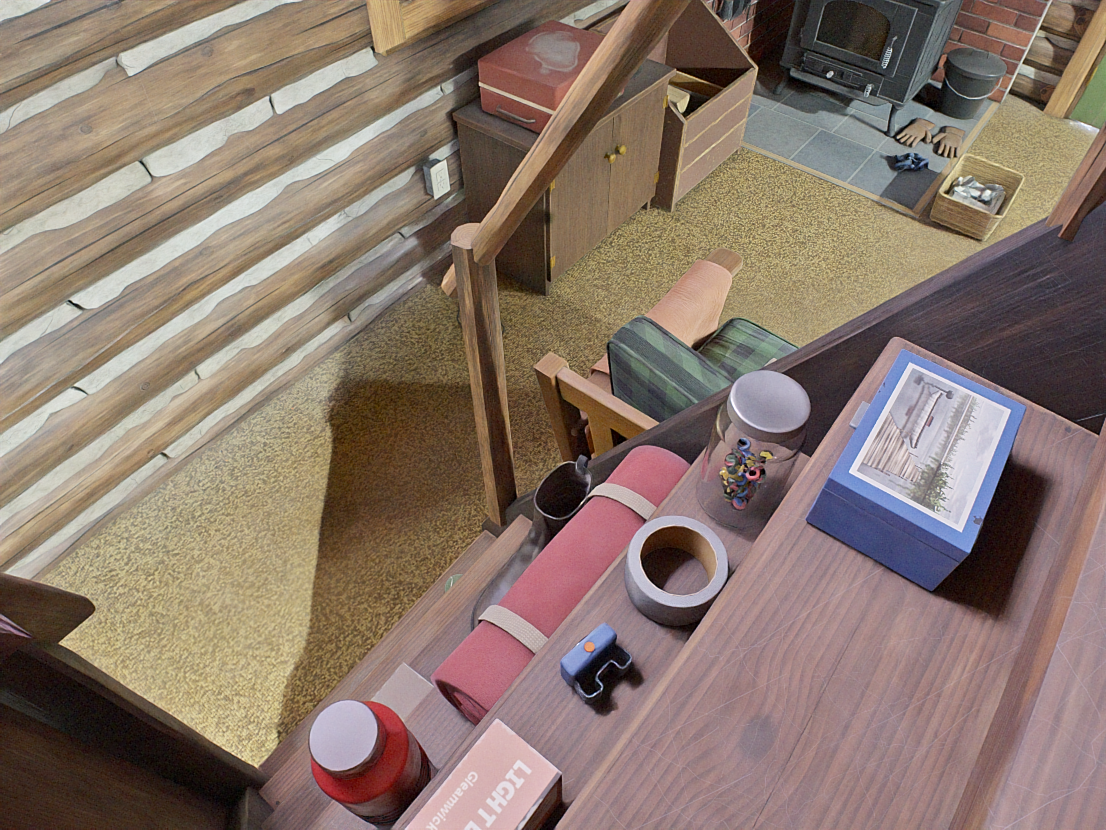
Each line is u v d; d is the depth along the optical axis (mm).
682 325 1676
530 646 777
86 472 1848
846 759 425
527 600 821
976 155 3190
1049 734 229
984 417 511
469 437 2188
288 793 1183
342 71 1893
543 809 532
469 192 2469
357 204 2194
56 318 1598
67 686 731
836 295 2591
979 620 479
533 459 2138
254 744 1632
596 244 2755
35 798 549
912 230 2835
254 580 1890
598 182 2425
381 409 2254
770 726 438
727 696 449
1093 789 218
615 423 1292
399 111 2129
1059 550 300
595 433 1425
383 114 2069
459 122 2265
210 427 2149
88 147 1445
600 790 415
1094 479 309
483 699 746
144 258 1711
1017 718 239
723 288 1769
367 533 1981
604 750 630
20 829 485
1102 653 245
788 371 763
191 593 1864
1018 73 3464
